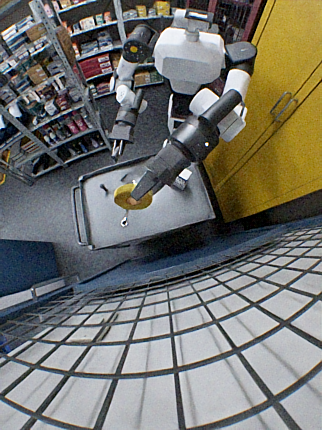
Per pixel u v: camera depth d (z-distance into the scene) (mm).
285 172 562
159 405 71
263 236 458
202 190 689
